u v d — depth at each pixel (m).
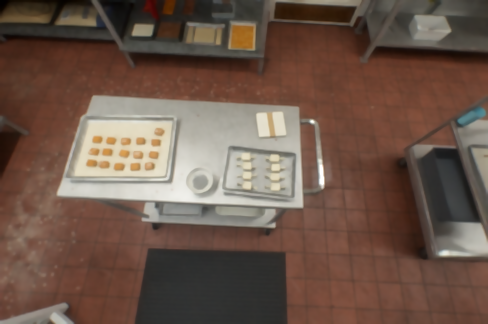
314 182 1.663
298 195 0.743
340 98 1.949
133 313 1.334
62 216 1.526
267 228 1.456
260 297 1.376
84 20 1.937
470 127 1.260
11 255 1.430
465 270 1.469
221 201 0.729
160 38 1.806
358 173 1.698
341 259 1.473
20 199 1.561
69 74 1.967
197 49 1.820
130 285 1.387
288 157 0.786
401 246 1.513
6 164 1.651
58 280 1.386
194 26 1.890
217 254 1.460
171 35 1.817
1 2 2.088
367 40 2.215
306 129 1.826
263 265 1.443
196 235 1.504
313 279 1.426
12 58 2.015
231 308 1.351
